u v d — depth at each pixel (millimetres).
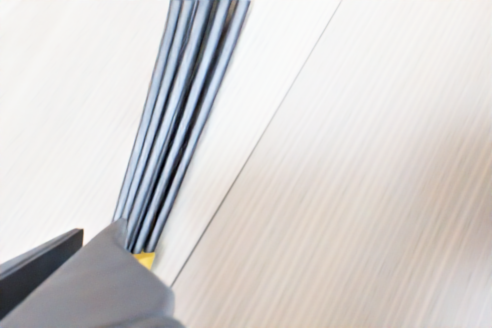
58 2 200
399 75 189
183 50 180
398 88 187
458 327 161
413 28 195
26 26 197
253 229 171
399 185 175
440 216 172
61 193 176
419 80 188
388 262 167
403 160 178
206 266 168
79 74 190
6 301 95
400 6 198
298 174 177
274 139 181
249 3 194
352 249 169
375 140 180
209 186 176
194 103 178
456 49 192
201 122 178
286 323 162
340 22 196
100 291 75
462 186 175
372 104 185
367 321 162
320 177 176
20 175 178
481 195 174
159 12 198
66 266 91
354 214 172
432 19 196
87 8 199
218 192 175
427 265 167
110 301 70
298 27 196
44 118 185
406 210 172
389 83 188
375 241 169
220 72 184
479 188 175
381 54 191
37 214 174
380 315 162
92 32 196
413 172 177
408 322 162
